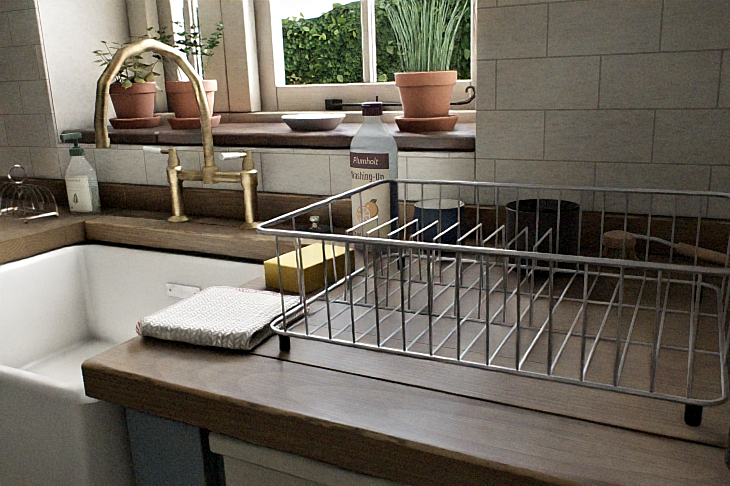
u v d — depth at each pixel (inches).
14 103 61.59
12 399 29.20
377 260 35.93
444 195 43.63
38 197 62.60
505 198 41.74
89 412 27.35
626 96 37.07
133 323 51.53
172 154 50.54
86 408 27.28
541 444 19.35
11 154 63.58
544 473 18.00
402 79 45.75
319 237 24.18
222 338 26.61
